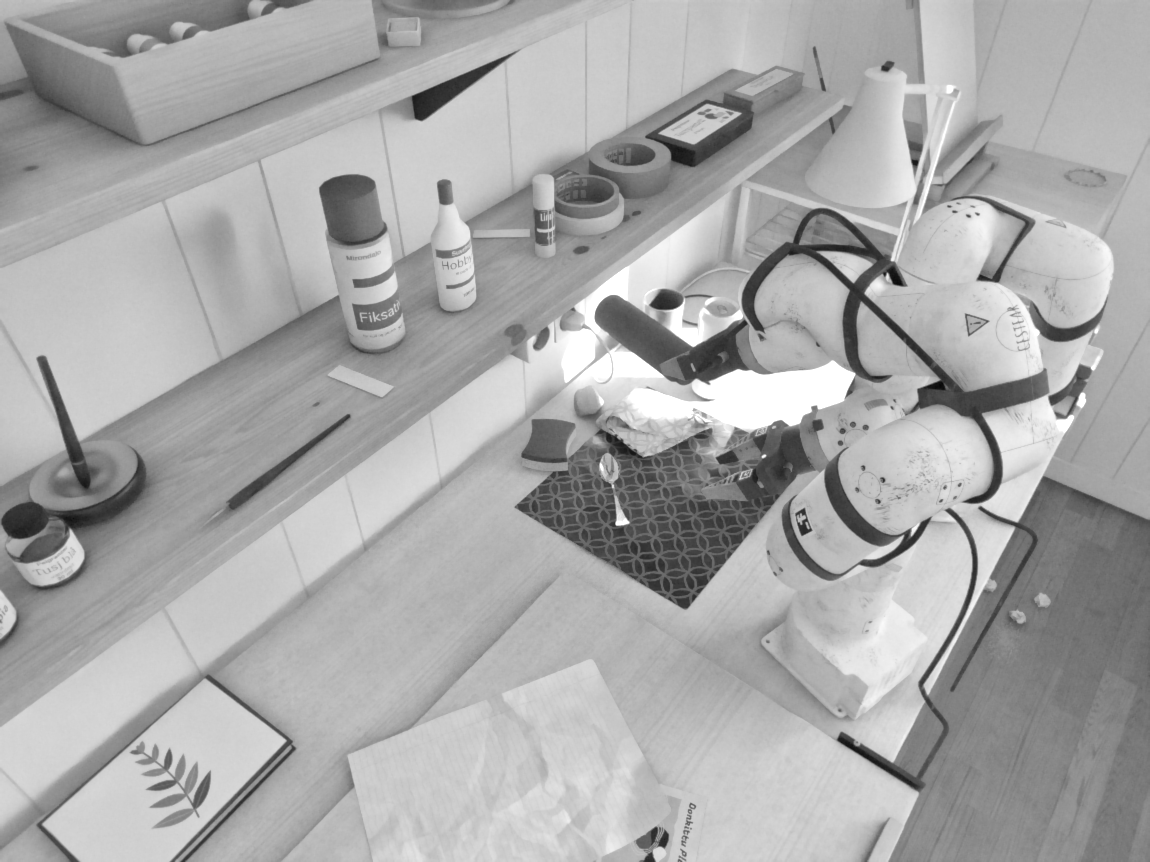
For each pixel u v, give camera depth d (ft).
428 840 2.835
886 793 2.949
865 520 2.226
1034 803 5.400
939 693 5.961
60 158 1.715
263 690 3.311
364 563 3.766
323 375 2.765
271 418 2.611
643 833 2.832
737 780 2.983
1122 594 6.578
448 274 2.912
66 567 2.121
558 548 3.824
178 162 1.710
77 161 1.705
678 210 3.568
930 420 2.159
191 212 2.527
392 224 3.196
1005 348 2.142
